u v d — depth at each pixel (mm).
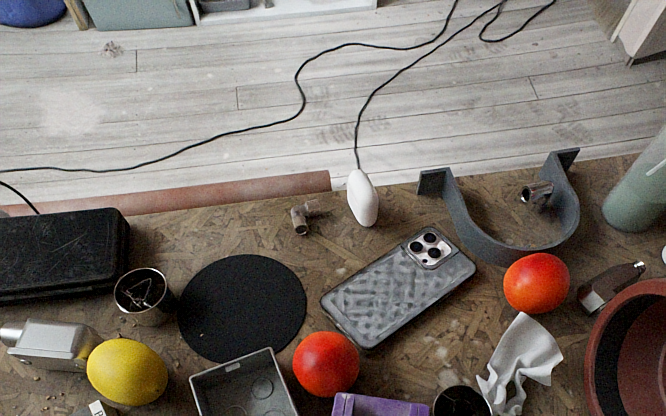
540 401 353
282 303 388
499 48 1710
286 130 1548
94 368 312
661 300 303
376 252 410
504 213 428
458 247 412
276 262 405
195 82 1645
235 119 1570
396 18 1787
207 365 367
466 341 374
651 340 341
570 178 445
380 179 1456
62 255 378
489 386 358
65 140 1529
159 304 360
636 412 336
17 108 1584
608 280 367
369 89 1629
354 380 334
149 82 1644
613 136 1524
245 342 373
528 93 1613
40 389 359
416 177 1459
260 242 416
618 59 1673
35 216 395
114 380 307
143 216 429
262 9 1781
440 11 1801
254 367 354
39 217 394
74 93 1617
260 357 341
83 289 376
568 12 1784
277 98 1612
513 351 370
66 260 376
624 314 321
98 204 1282
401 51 1710
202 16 1763
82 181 1457
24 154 1502
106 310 388
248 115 1578
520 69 1664
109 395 315
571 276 399
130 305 390
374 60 1691
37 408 353
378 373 363
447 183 417
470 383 359
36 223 392
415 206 432
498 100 1601
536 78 1644
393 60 1690
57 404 354
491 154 1498
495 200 435
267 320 381
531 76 1653
